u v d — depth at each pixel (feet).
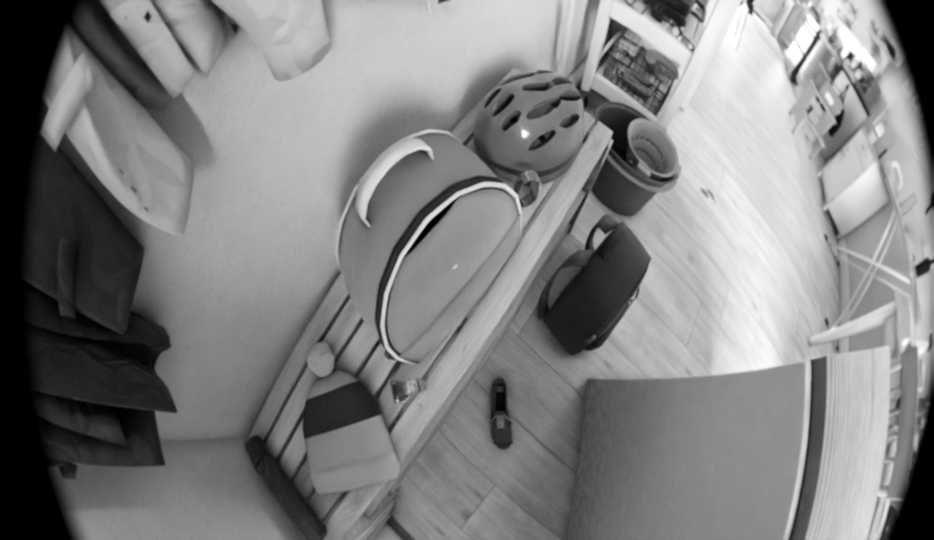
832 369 0.272
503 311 1.523
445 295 1.133
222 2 0.264
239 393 1.268
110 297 0.230
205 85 0.477
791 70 4.057
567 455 2.548
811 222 2.890
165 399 0.445
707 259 2.959
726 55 4.357
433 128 1.821
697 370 2.608
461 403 2.782
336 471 1.231
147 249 0.465
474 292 1.350
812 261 2.672
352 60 1.000
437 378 1.449
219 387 1.079
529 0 1.721
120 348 0.324
